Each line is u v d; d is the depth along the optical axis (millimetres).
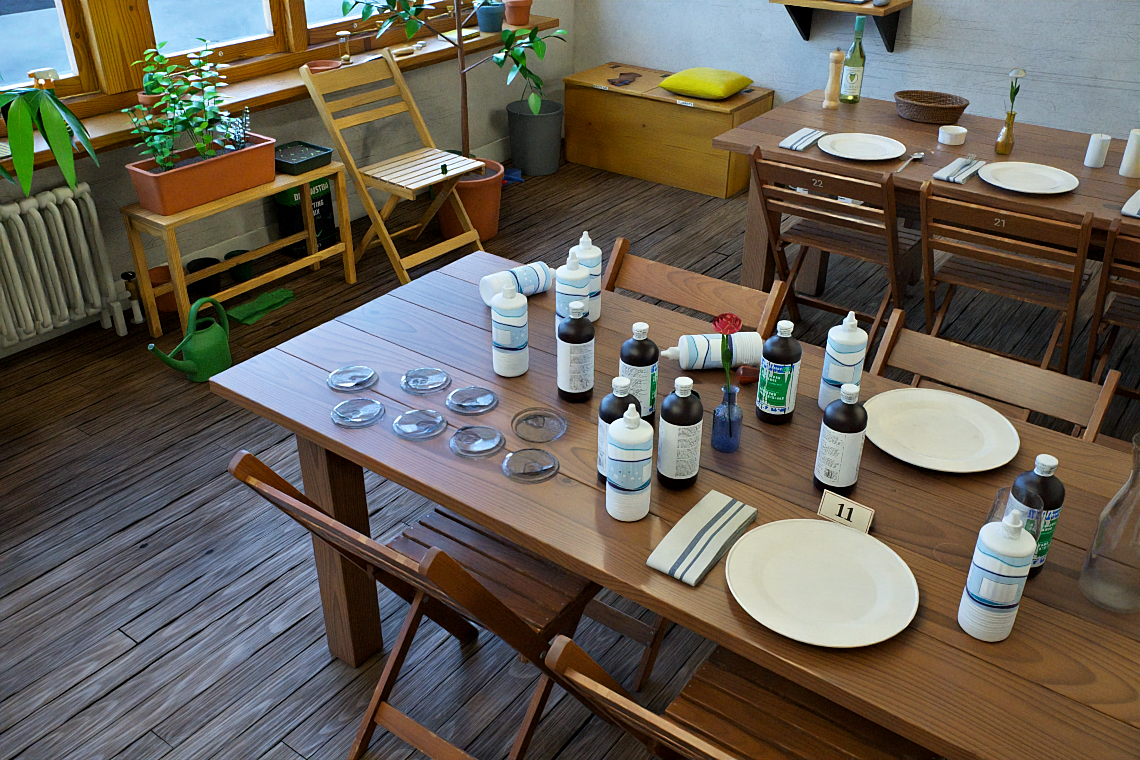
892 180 2940
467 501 1655
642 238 4604
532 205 4959
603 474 1675
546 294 2332
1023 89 4439
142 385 3452
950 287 3342
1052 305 3019
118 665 2359
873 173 3092
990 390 2052
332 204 4632
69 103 3538
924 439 1801
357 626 2305
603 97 5239
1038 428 1855
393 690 2296
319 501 2137
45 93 2634
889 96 4797
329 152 3886
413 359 2063
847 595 1452
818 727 1656
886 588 1457
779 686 1730
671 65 5424
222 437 3180
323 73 4048
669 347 2114
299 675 2333
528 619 1867
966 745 1241
